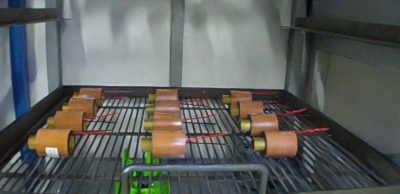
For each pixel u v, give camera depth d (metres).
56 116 0.507
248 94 0.713
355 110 0.921
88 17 0.771
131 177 0.406
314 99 0.817
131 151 0.875
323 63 0.795
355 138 0.510
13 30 0.746
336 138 0.571
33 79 0.793
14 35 0.750
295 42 0.809
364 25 0.504
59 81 0.772
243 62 0.845
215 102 0.865
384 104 0.928
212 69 0.841
